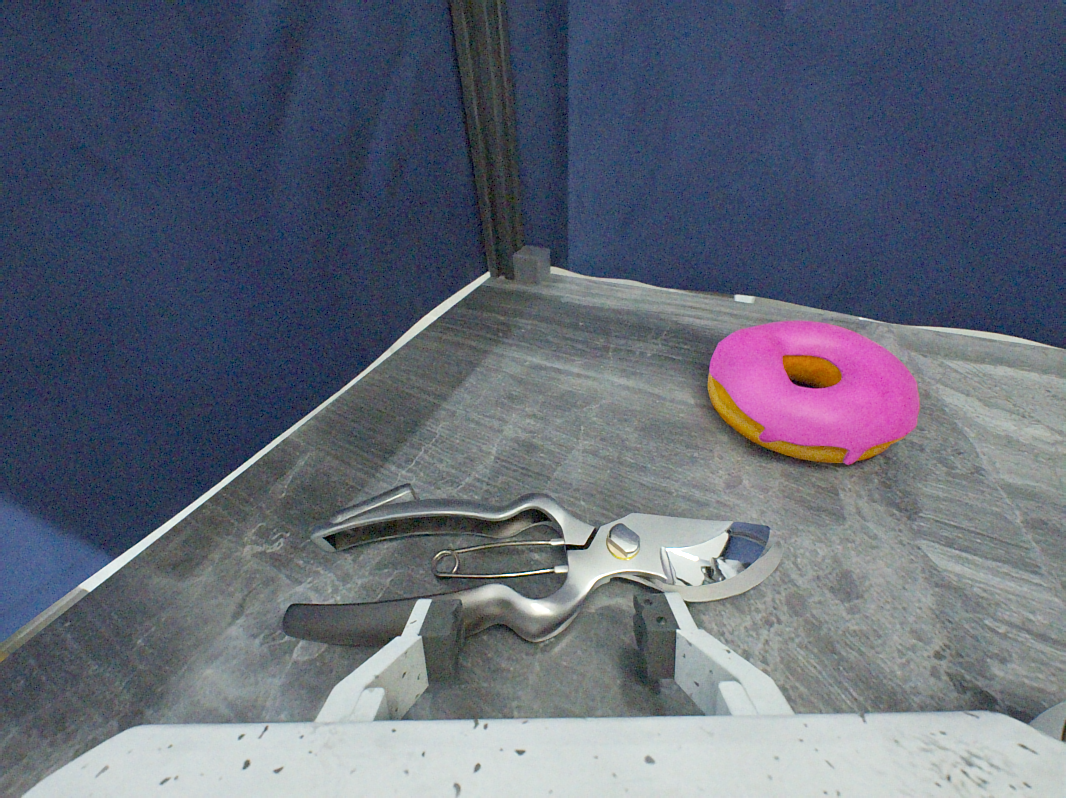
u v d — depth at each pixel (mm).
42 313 142
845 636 141
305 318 234
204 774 70
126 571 179
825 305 306
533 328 317
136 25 143
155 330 173
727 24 233
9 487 148
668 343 288
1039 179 217
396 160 272
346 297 258
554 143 328
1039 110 200
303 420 1120
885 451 202
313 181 219
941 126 221
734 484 193
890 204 251
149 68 149
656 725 76
